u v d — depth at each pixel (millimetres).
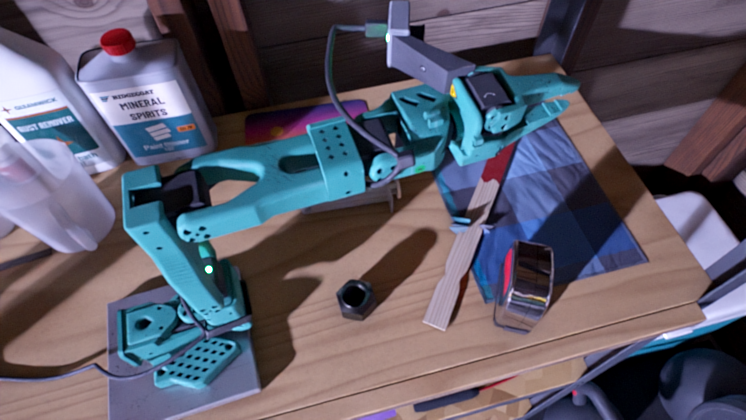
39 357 509
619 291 540
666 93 1112
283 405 478
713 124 1206
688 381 1161
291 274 558
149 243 305
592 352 508
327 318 528
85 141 595
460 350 506
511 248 501
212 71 673
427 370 495
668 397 1202
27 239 591
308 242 582
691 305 529
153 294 533
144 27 660
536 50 758
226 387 477
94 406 481
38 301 545
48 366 504
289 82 804
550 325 519
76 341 518
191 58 621
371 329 520
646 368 1361
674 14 902
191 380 464
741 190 1310
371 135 316
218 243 583
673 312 525
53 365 504
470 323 522
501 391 863
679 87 1105
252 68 658
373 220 598
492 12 790
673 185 1386
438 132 325
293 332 520
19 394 488
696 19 928
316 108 706
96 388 490
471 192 618
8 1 588
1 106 523
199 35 632
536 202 608
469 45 837
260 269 563
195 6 653
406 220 597
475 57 864
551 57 762
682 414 1169
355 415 472
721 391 1114
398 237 583
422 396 481
